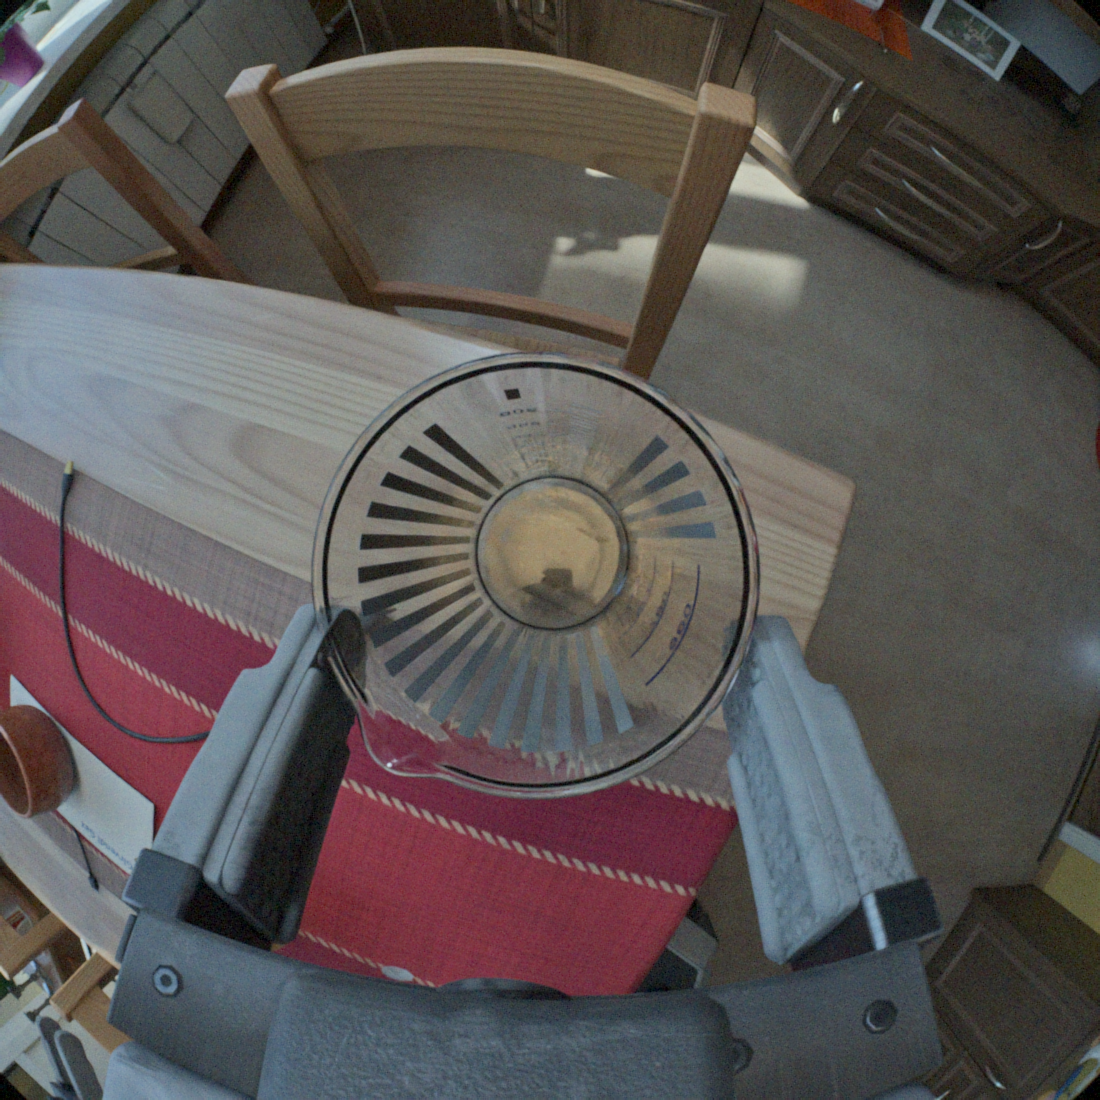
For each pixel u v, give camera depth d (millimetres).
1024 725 1045
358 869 323
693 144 239
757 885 83
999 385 1031
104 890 334
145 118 584
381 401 318
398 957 325
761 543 314
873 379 1043
